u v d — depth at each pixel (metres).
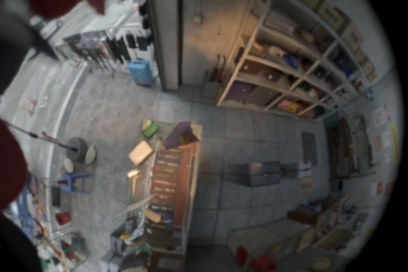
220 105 2.178
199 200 1.682
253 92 1.789
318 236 0.556
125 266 0.404
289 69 1.074
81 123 2.067
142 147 0.897
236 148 1.981
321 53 0.762
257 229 1.306
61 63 0.119
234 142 2.018
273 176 1.116
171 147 1.015
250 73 1.460
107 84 2.399
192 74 2.106
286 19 0.597
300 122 2.185
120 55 1.913
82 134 1.987
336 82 1.170
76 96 2.296
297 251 0.554
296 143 2.006
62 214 1.186
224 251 1.161
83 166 1.772
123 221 1.487
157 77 2.457
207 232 1.472
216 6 0.951
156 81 2.420
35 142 1.810
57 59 0.118
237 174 1.455
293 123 2.171
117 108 2.195
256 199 1.656
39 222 0.634
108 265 0.633
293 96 2.064
